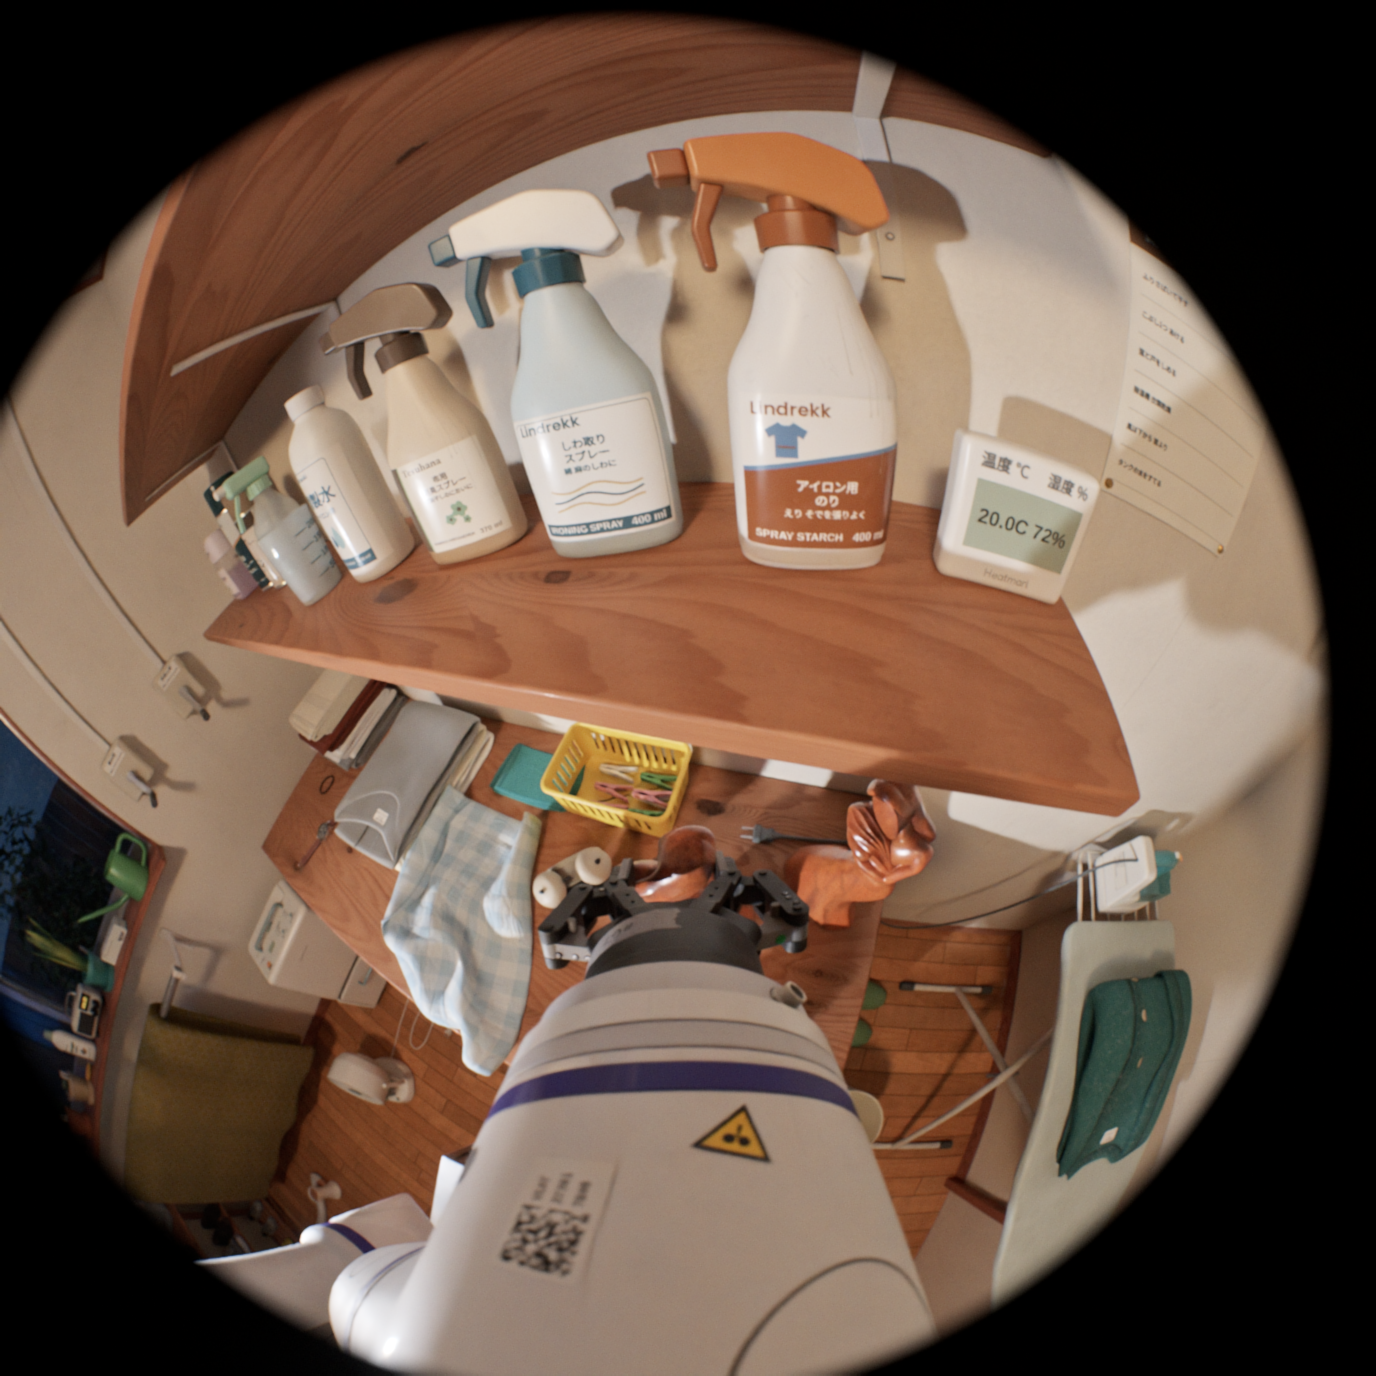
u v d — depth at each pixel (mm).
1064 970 286
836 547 179
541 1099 57
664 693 163
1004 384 129
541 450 186
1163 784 231
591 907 230
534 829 591
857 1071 758
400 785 642
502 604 230
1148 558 127
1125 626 179
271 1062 621
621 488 200
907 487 229
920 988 846
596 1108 51
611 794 630
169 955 521
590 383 156
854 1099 663
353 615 282
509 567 259
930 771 124
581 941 185
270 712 950
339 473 235
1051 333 77
